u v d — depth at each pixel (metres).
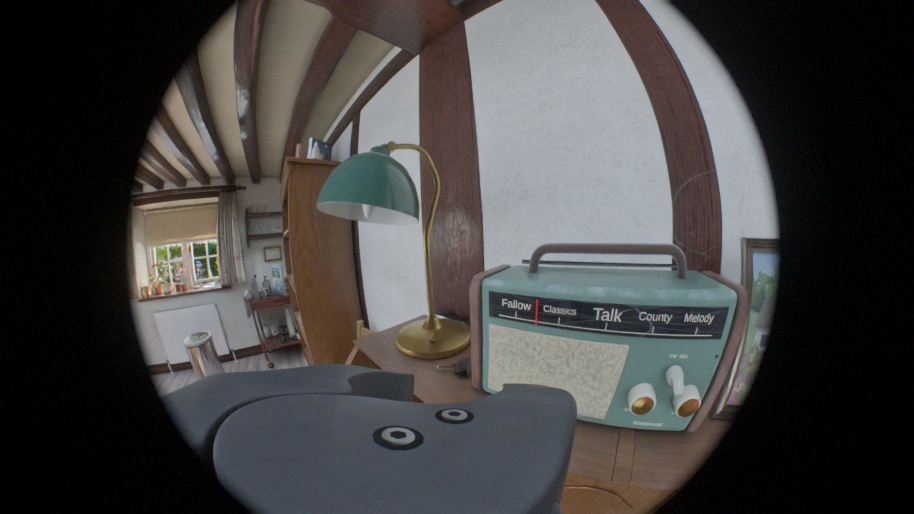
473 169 0.431
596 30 0.190
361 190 0.225
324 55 0.496
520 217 0.378
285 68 0.525
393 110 0.628
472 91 0.407
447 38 0.423
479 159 0.423
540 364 0.173
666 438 0.075
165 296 0.698
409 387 0.094
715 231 0.139
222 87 0.393
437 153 0.498
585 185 0.289
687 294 0.089
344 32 0.417
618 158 0.243
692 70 0.098
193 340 0.686
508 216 0.394
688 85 0.115
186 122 0.387
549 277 0.191
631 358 0.118
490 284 0.206
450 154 0.469
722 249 0.133
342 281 0.855
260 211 1.708
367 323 0.913
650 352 0.107
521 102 0.337
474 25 0.362
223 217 1.304
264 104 0.694
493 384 0.210
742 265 0.071
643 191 0.224
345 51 0.573
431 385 0.249
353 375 0.055
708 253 0.151
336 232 0.831
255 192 1.635
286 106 0.804
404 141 0.594
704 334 0.073
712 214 0.141
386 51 0.636
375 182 0.233
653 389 0.096
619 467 0.076
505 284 0.195
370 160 0.244
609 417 0.124
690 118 0.134
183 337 0.806
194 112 0.339
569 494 0.109
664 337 0.099
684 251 0.182
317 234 0.762
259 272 1.717
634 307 0.118
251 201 1.607
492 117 0.386
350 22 0.320
